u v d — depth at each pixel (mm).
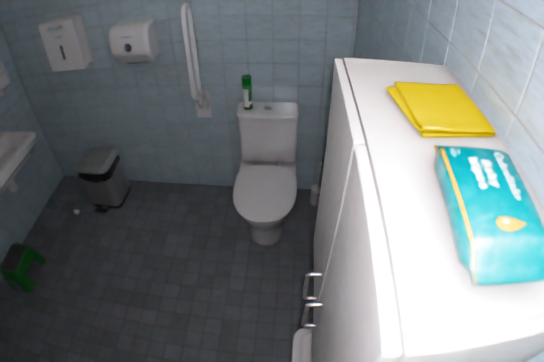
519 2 377
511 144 434
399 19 999
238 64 1973
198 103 2146
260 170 2106
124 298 1909
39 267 2059
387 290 294
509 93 436
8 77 2030
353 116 522
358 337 343
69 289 1938
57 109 2330
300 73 1969
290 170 2100
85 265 2094
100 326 1748
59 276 2013
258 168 2122
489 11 470
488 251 266
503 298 261
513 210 285
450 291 280
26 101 2261
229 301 1898
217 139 2362
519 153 411
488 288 274
